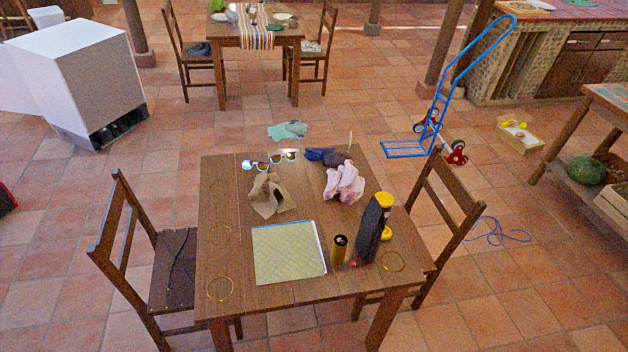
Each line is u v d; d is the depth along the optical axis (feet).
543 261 7.569
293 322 6.198
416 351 5.972
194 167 9.035
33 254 6.848
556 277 7.286
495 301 6.778
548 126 11.746
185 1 18.743
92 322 5.960
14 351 5.547
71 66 7.711
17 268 6.607
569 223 8.469
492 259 7.513
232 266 4.197
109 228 4.129
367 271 4.274
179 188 8.447
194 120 10.599
